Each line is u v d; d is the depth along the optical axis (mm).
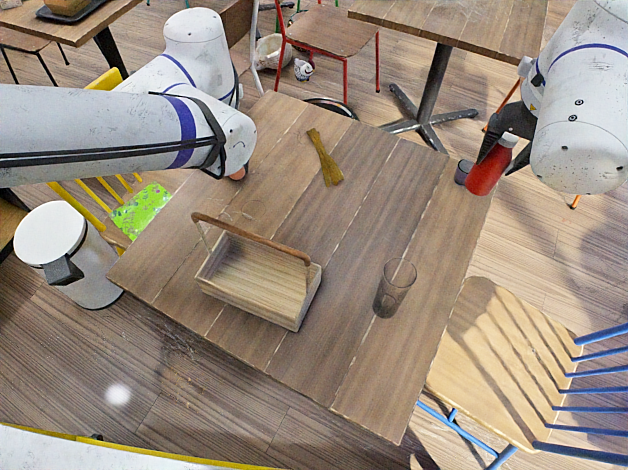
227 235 824
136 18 2719
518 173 1959
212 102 558
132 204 1297
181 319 785
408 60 2430
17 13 1442
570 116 360
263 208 925
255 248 819
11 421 1339
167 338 1520
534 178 1944
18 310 1567
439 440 1337
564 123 362
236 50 2479
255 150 1018
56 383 1419
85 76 2371
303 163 996
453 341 1067
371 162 999
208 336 768
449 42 1315
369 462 1302
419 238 885
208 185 960
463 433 1171
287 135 1046
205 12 619
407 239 883
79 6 1401
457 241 881
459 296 1135
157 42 2545
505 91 2293
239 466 1114
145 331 1533
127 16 2740
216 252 802
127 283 825
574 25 409
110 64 1872
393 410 700
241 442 1333
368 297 812
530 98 523
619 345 1501
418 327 780
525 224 1800
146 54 2475
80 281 1369
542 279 1655
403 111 2182
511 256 1713
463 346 1060
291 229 895
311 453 1317
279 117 1082
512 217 1820
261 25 2632
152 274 836
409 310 798
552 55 440
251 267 840
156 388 1422
